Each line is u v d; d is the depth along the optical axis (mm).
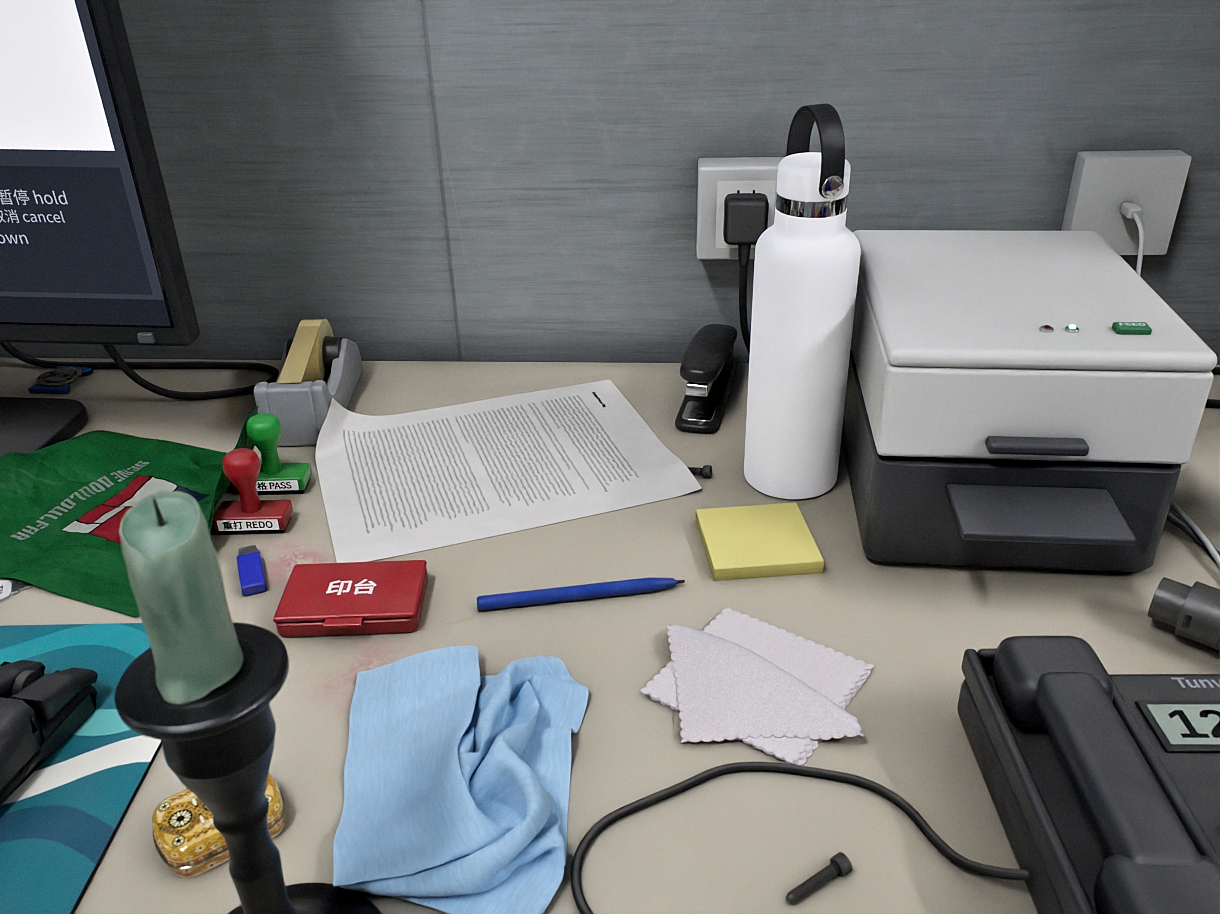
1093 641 656
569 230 989
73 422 916
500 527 779
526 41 908
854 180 950
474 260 1010
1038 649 544
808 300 721
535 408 944
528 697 595
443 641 668
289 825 545
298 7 906
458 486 831
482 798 531
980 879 509
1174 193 917
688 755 580
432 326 1047
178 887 515
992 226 964
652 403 950
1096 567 707
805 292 719
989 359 640
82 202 753
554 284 1017
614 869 517
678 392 968
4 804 559
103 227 761
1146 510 681
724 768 565
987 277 745
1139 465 673
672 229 983
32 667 620
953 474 681
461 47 914
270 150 969
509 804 530
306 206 993
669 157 950
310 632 672
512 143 952
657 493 815
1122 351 634
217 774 381
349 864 509
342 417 904
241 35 920
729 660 620
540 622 683
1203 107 904
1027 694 527
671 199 969
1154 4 867
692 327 1031
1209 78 892
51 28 695
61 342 814
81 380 1016
